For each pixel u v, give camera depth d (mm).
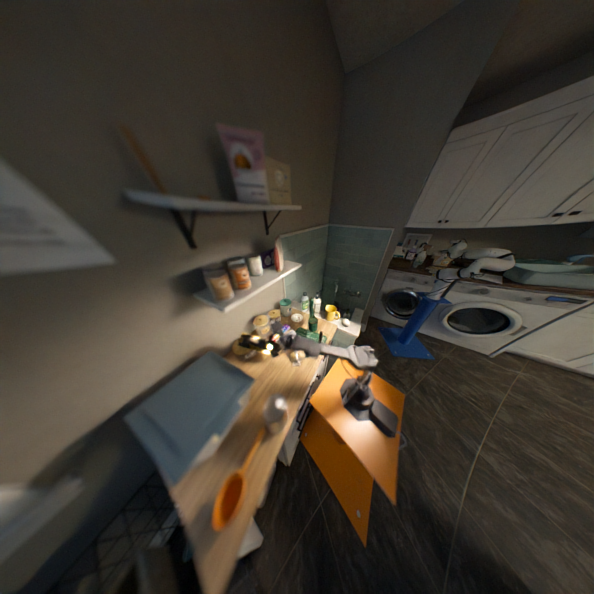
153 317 524
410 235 2241
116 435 573
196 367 603
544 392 1677
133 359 523
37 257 364
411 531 980
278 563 900
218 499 459
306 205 1156
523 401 1581
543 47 1290
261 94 654
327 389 876
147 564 498
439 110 1043
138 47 416
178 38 461
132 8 411
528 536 1051
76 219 380
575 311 1504
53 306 393
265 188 554
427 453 1201
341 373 960
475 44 950
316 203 1290
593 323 1605
